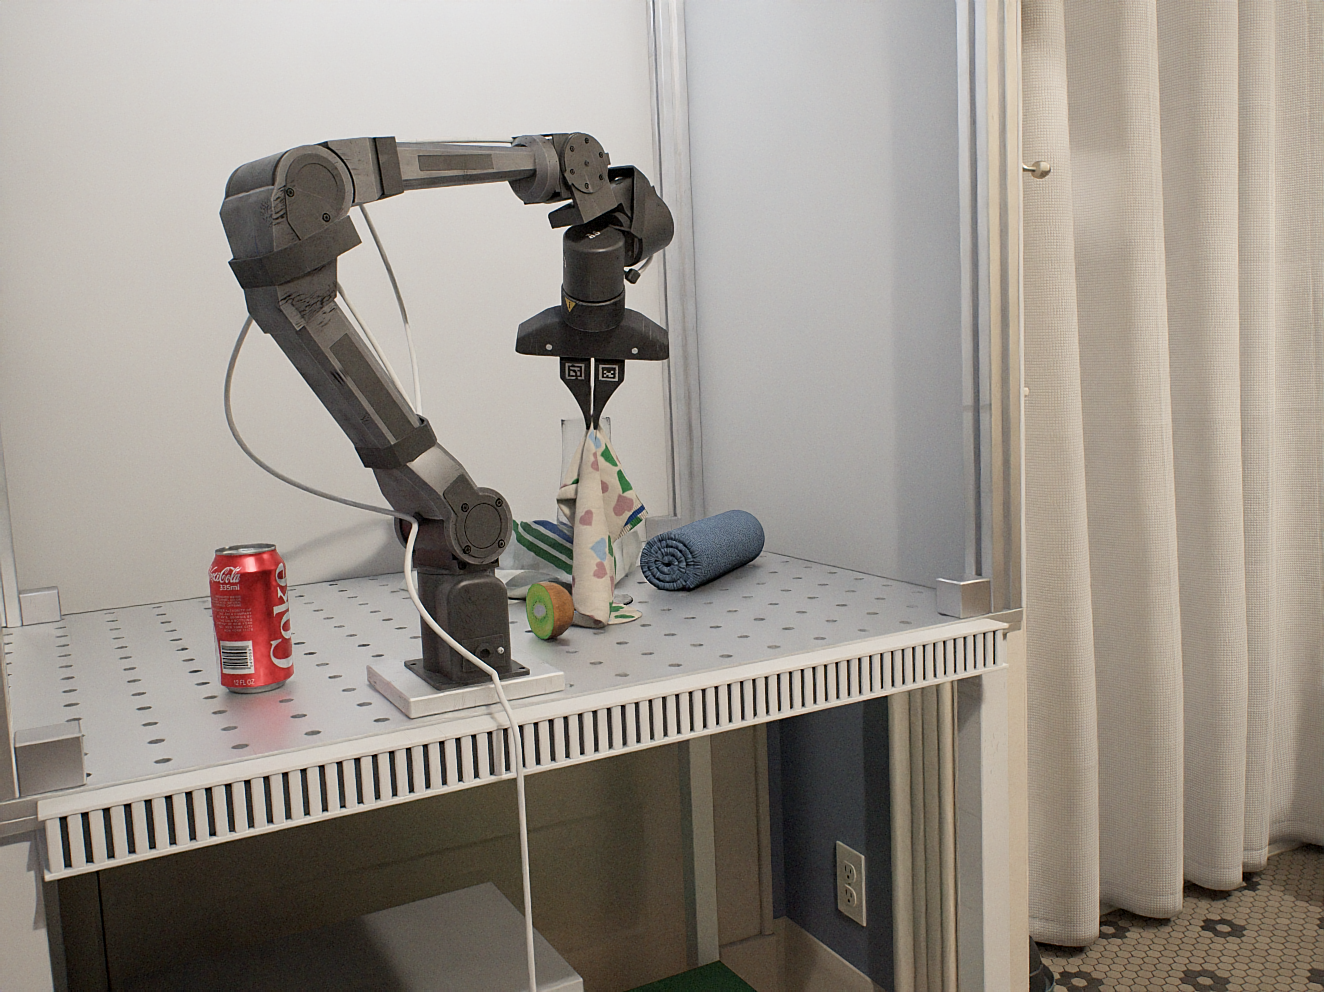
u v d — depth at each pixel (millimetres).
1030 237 2067
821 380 1433
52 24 1302
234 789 789
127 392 1368
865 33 1301
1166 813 2236
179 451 1401
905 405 1300
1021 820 1631
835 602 1239
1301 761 2550
